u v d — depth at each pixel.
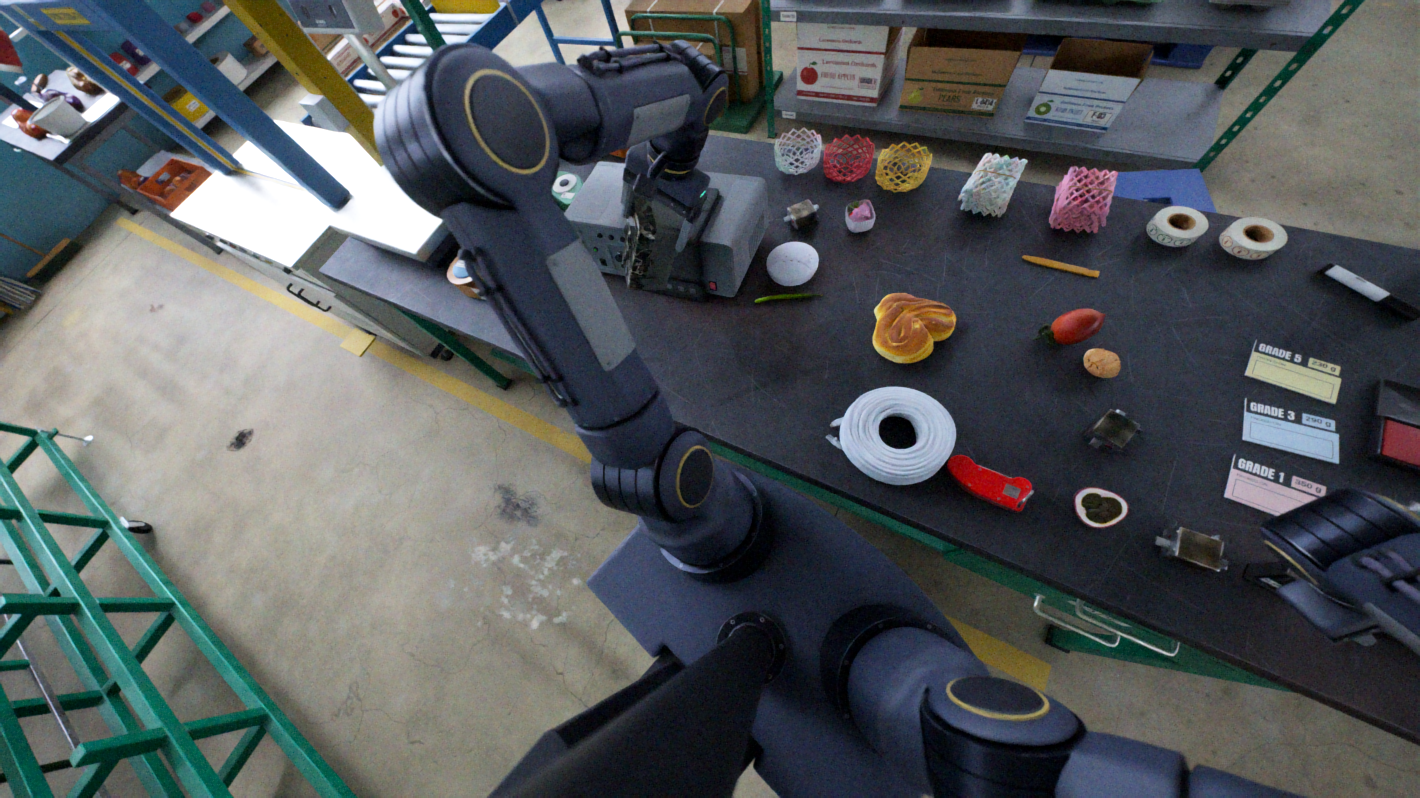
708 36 2.011
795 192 1.004
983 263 0.832
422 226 1.110
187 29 3.638
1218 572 0.578
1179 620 0.568
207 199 1.794
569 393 0.381
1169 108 1.680
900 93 2.024
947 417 0.682
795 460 0.764
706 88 0.456
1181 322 0.712
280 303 2.702
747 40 2.130
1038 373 0.731
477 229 0.291
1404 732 0.485
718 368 0.868
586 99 0.325
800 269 0.884
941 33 1.889
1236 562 0.578
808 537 0.584
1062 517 0.644
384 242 1.121
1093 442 0.658
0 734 1.381
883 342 0.773
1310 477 0.595
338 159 1.674
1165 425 0.660
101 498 2.183
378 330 1.913
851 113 2.041
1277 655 0.533
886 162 0.955
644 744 0.120
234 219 1.674
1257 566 0.555
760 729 0.513
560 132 0.329
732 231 0.805
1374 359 0.631
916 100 1.916
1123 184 1.275
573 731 0.291
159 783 1.493
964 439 0.717
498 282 0.320
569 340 0.345
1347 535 0.318
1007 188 0.826
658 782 0.105
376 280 1.213
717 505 0.503
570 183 1.125
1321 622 0.382
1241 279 0.717
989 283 0.814
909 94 1.907
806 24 1.855
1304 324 0.670
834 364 0.818
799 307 0.882
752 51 2.207
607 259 0.973
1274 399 0.641
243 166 1.839
